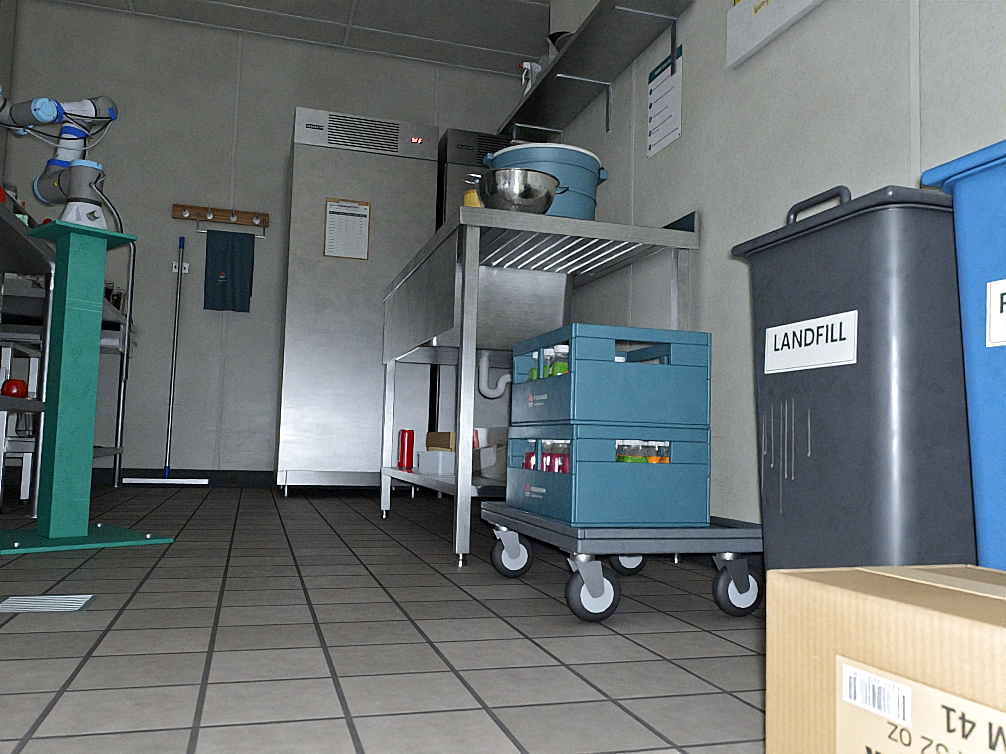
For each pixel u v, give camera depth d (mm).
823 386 1142
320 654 1170
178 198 4835
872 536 1049
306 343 4205
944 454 1040
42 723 863
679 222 2357
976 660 531
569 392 1582
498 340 2778
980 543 896
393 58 5265
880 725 601
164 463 4723
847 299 1098
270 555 2123
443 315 2230
